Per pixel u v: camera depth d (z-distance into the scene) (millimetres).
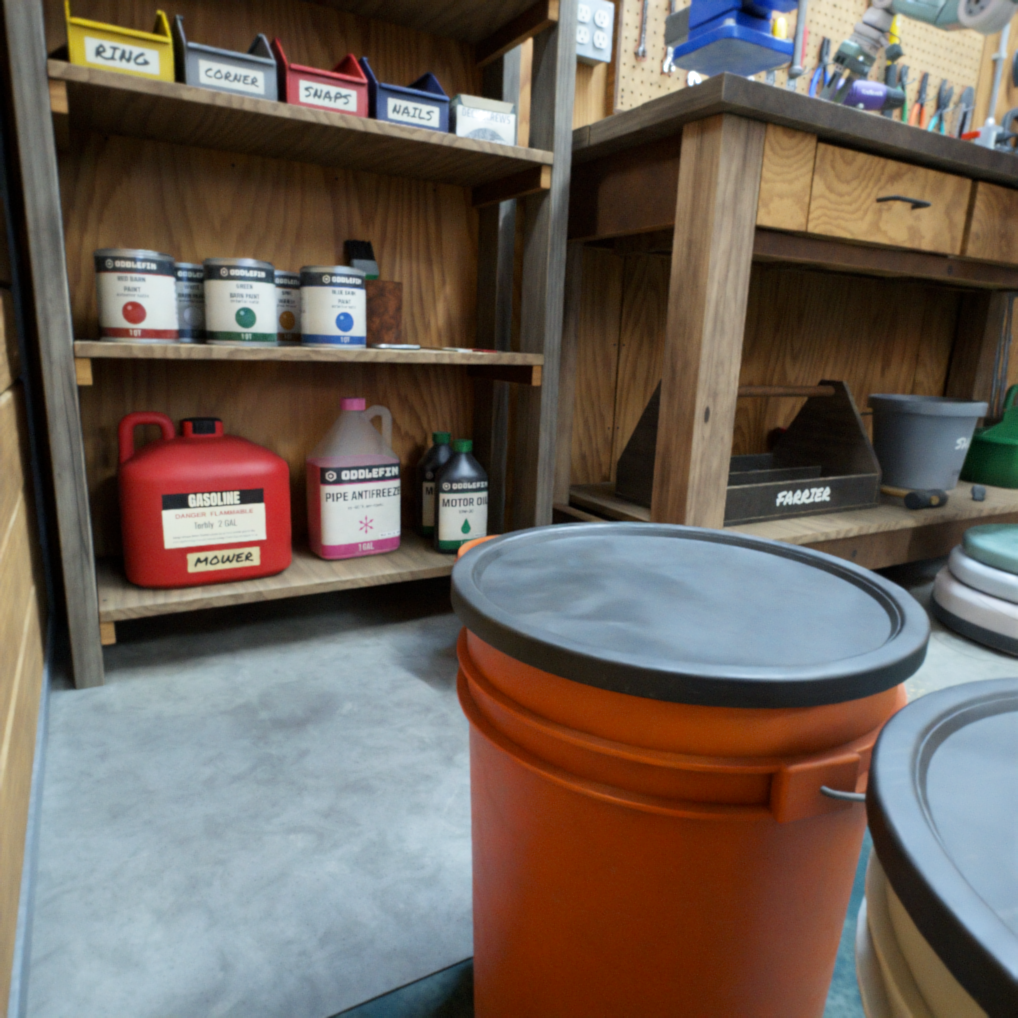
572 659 384
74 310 1213
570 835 424
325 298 1163
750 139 1108
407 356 1215
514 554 578
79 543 1041
